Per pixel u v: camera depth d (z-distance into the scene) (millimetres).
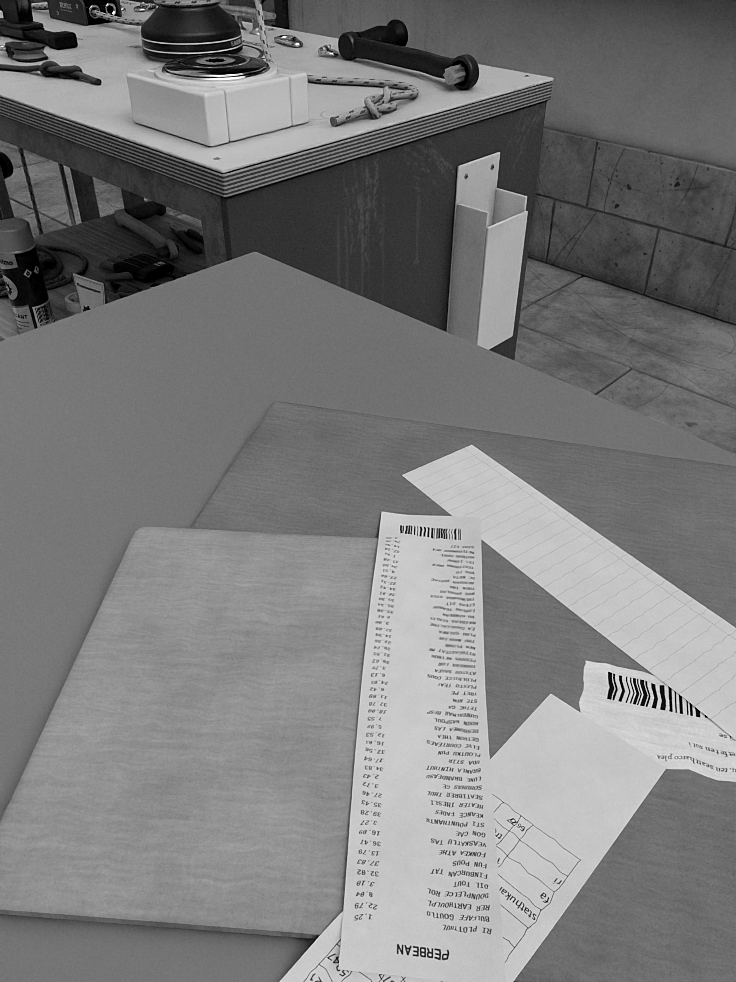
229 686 371
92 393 584
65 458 522
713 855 313
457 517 470
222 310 690
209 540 449
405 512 475
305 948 290
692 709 367
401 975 277
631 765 344
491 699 370
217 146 909
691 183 2348
